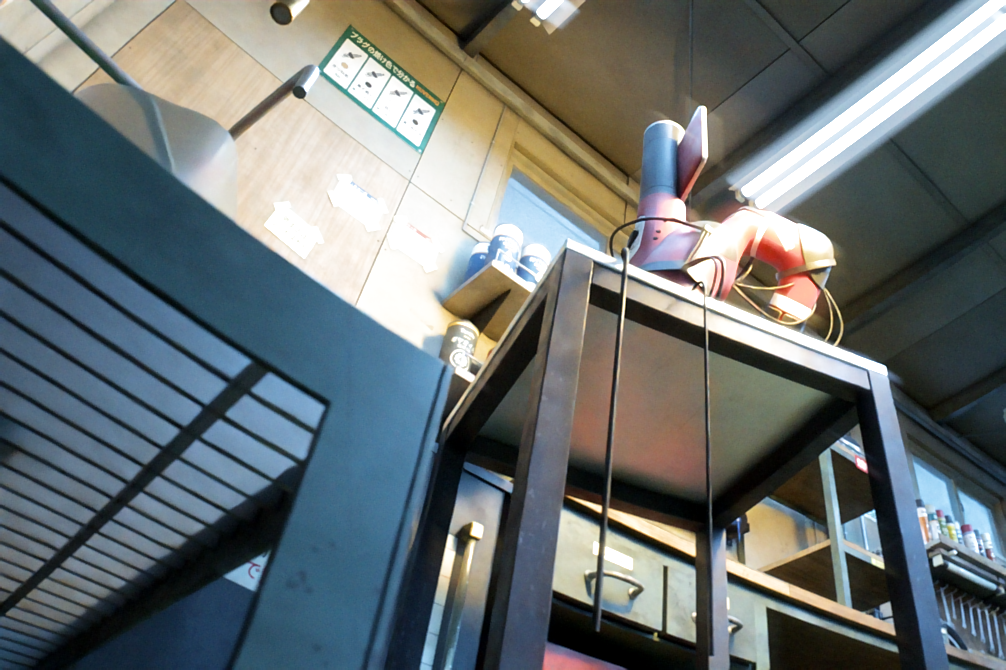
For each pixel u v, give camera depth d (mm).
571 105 3105
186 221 191
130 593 326
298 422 224
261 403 220
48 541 297
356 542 172
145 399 226
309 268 1780
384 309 1888
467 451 974
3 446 260
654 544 1300
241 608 735
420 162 2342
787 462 983
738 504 1041
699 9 2890
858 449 2571
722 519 1065
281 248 1749
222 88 1884
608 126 3158
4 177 155
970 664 1761
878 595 2289
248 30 2080
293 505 166
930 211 3404
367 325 220
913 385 4064
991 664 1811
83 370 232
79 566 316
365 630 157
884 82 2699
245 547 259
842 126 2802
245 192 1758
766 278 3606
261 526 261
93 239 165
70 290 207
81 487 274
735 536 2220
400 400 212
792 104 3105
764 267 3568
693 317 842
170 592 293
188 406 237
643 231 1217
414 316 1952
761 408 968
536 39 2951
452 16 2899
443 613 924
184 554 290
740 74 3034
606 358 913
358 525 176
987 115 3138
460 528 1042
